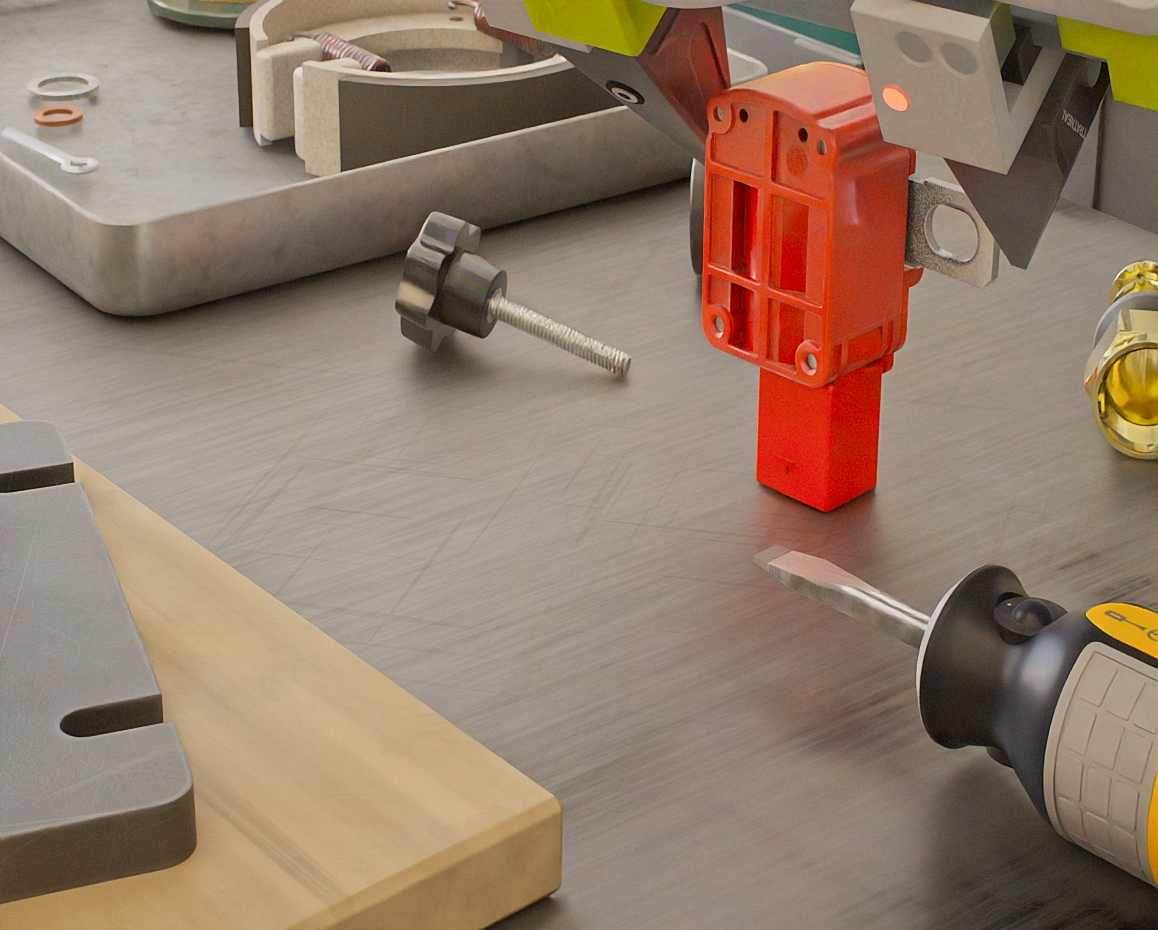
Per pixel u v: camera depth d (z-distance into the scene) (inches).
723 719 16.09
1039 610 14.94
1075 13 14.12
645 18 15.88
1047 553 18.17
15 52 28.91
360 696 15.08
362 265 23.20
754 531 18.45
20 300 22.36
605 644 16.94
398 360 21.23
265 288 22.67
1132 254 23.60
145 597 16.17
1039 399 20.61
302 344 21.52
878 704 16.27
